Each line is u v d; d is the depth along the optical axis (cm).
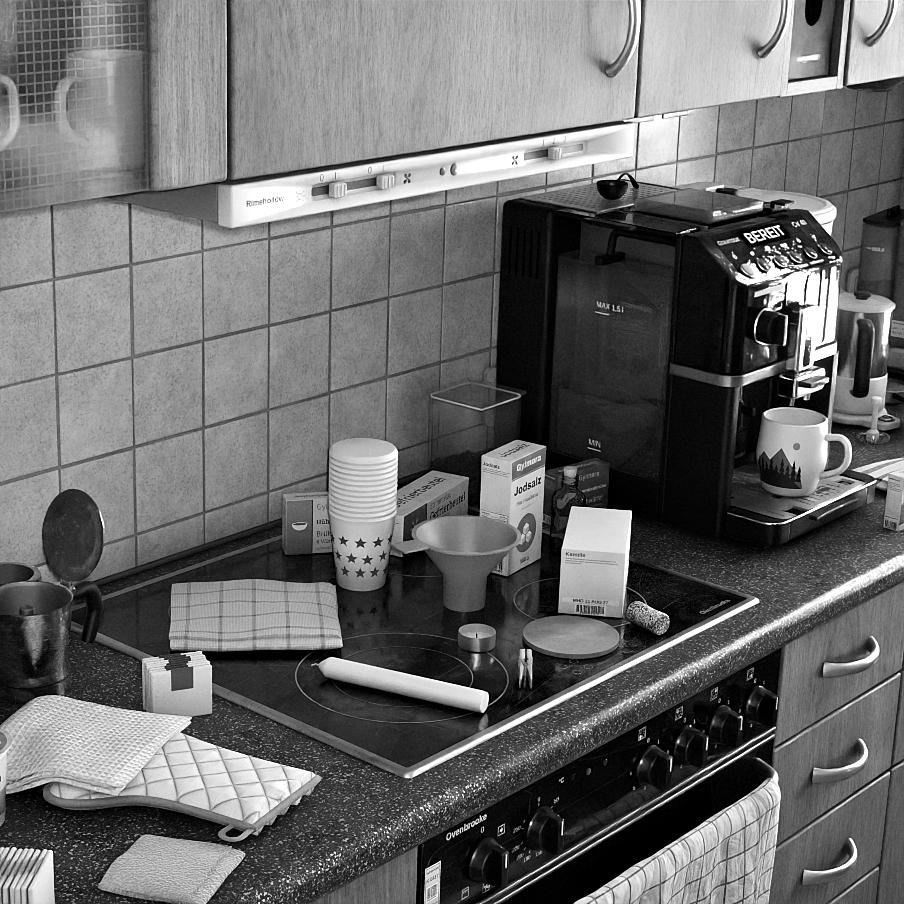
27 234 194.0
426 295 243.2
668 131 275.7
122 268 204.4
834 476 242.0
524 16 193.1
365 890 165.4
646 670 194.8
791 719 219.2
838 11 240.9
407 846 165.4
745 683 209.0
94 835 160.0
